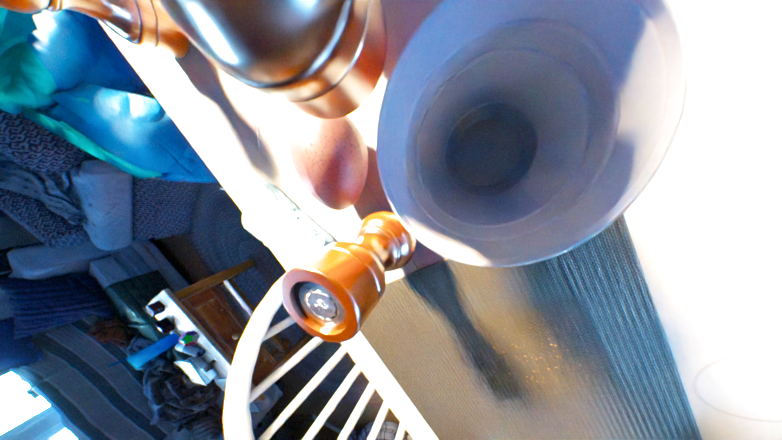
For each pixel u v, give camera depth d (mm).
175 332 1309
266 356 1419
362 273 106
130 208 1196
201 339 1219
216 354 1236
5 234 1849
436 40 60
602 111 65
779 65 100
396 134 77
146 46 185
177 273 1920
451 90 87
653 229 140
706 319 151
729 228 128
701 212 129
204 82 212
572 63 66
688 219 133
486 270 190
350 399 1931
